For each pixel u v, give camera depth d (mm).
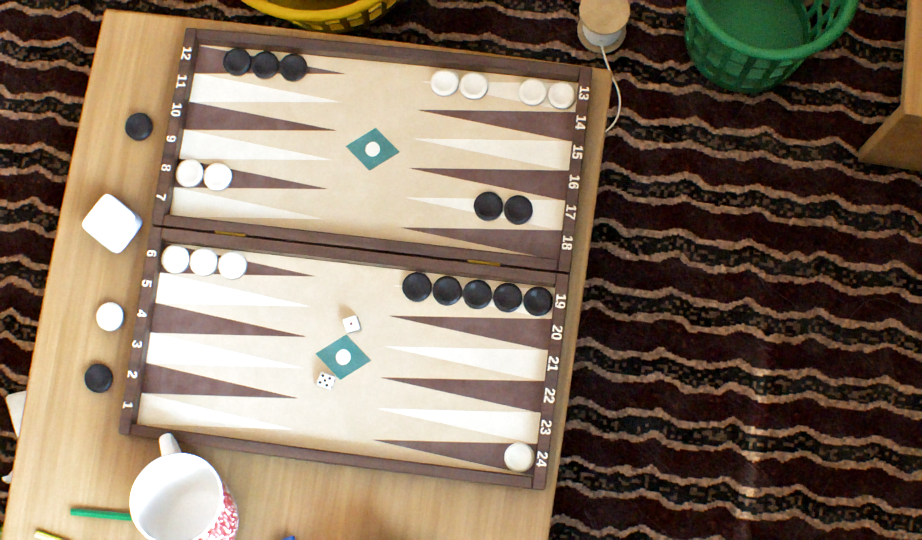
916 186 1523
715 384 1492
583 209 1225
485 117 1235
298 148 1235
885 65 1550
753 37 1555
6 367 1522
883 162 1514
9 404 1431
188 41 1239
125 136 1252
